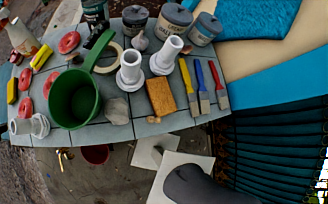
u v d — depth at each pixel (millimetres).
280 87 197
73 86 231
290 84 161
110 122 276
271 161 456
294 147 287
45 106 214
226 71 464
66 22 769
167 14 248
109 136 268
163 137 1097
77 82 231
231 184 812
